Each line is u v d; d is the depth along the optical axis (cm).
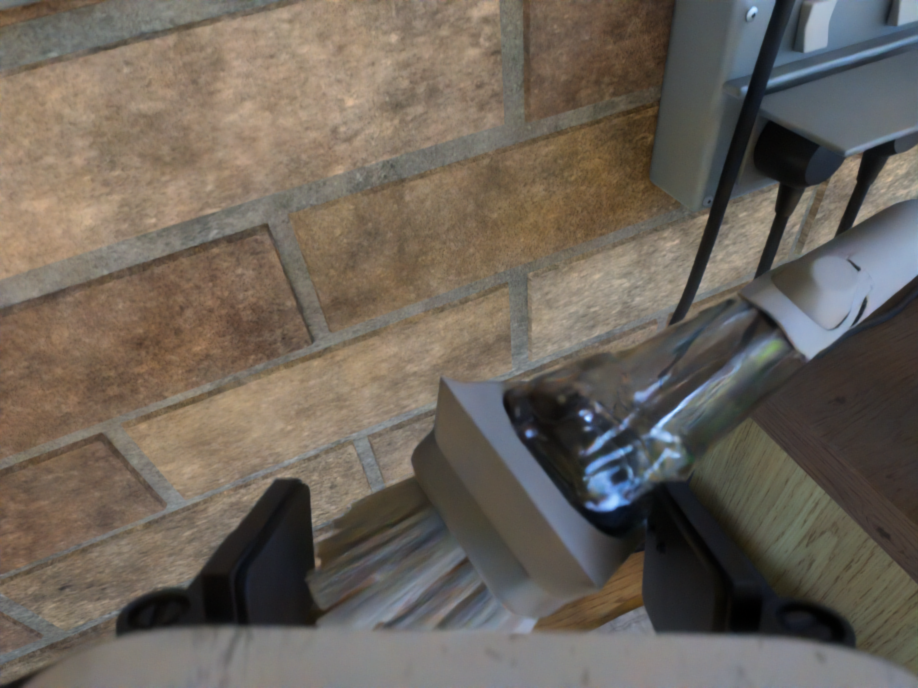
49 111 19.6
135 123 20.9
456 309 33.7
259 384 31.4
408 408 37.8
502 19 24.3
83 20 18.7
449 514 12.2
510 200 30.3
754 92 23.4
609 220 34.2
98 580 36.6
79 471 30.1
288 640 6.1
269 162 23.9
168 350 27.6
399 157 26.5
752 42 24.3
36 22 18.2
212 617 9.5
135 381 27.9
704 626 9.6
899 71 25.4
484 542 11.8
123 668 5.8
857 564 40.2
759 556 51.2
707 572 9.5
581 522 11.3
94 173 21.4
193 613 8.8
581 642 6.1
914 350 43.7
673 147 29.6
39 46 18.6
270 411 33.0
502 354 38.1
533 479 11.2
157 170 22.3
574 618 47.0
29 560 32.8
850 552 40.4
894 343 44.4
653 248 37.4
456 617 12.6
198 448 32.6
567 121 28.9
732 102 26.0
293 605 11.9
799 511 44.1
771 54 22.3
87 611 38.1
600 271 36.8
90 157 21.0
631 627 45.8
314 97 22.9
